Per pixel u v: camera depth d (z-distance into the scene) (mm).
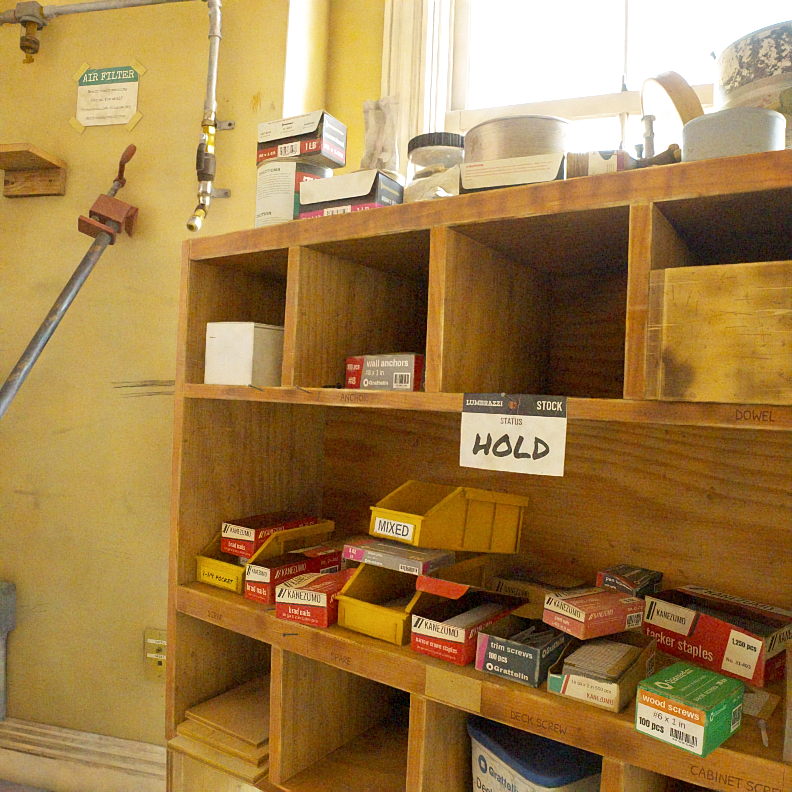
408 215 682
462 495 786
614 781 547
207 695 933
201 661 923
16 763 1408
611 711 563
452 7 1589
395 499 837
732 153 517
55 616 1418
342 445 1106
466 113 1533
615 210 574
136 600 1383
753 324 479
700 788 774
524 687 609
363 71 1572
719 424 510
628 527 836
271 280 1012
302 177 909
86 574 1405
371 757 844
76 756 1381
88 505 1404
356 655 706
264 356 868
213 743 819
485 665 637
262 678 993
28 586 1431
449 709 700
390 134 958
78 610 1408
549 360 898
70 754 1384
